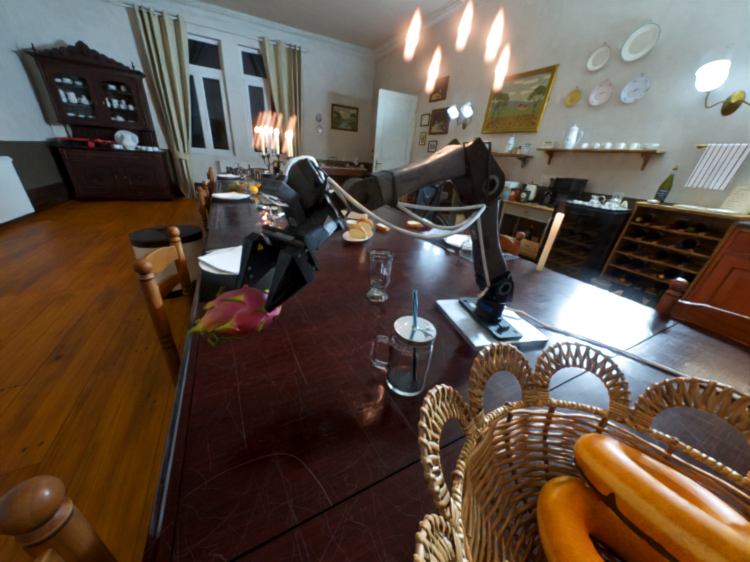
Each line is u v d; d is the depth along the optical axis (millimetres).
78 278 2268
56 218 3739
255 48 5333
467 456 195
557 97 3065
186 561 275
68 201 4677
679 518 153
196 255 2131
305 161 411
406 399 477
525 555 204
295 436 401
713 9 2066
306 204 434
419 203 2769
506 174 3741
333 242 1274
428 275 995
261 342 587
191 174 5522
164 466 360
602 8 2629
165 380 1379
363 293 829
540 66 3182
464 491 186
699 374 600
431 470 160
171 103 4955
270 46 5332
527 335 659
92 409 1208
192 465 356
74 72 4200
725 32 2031
